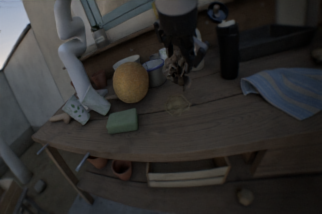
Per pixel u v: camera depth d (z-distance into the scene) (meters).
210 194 0.255
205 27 0.398
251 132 0.089
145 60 0.667
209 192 0.264
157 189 0.440
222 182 0.241
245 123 0.107
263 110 0.087
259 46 0.144
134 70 0.368
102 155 0.309
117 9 0.670
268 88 0.088
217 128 0.151
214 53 0.355
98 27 0.676
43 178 1.269
